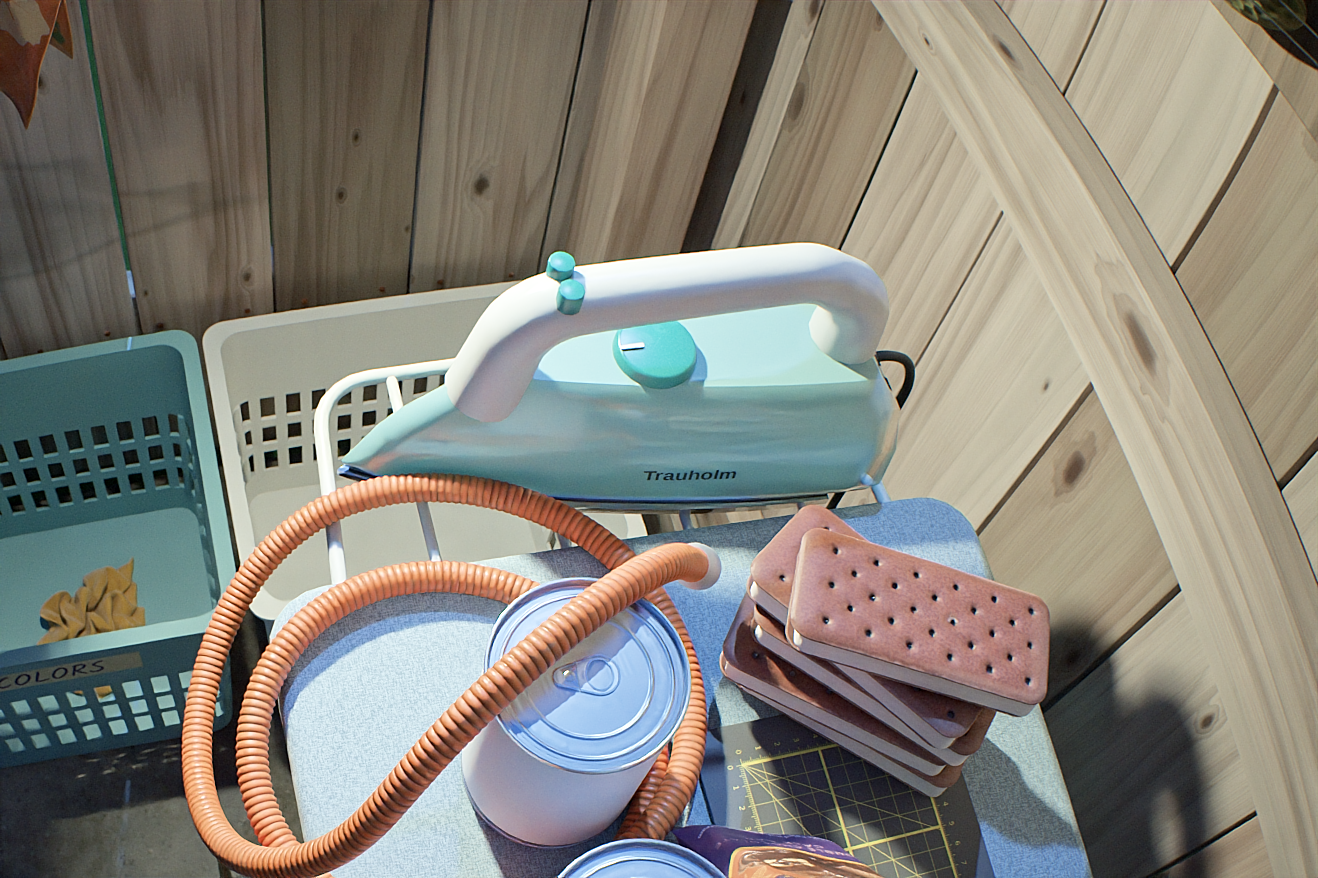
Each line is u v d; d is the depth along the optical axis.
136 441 1.534
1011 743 0.643
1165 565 0.716
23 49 0.649
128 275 1.406
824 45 0.977
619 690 0.534
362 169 1.259
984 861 0.618
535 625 0.544
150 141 1.169
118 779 1.558
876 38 0.893
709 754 0.636
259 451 1.600
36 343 1.411
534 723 0.529
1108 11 0.600
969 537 0.685
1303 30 0.390
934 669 0.550
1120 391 0.674
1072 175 0.660
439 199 1.318
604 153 1.214
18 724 1.436
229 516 1.677
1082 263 0.678
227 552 1.301
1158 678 0.743
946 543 0.683
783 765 0.634
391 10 1.070
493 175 1.296
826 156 1.033
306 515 0.690
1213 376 0.609
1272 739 0.588
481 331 0.612
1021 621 0.559
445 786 0.633
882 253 0.986
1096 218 0.650
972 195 0.834
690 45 1.033
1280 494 0.585
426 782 0.528
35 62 0.641
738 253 0.593
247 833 1.537
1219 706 0.682
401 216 1.335
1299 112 0.439
